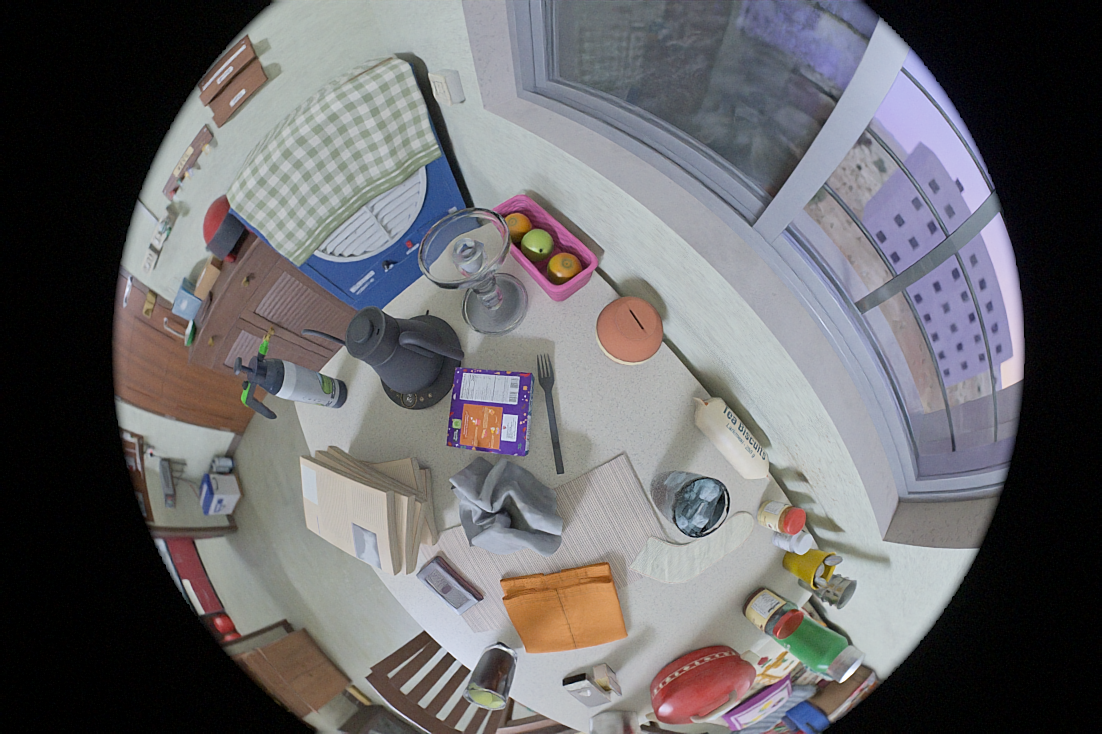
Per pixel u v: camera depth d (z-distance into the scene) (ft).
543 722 1.188
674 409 1.451
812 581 0.822
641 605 1.106
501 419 1.321
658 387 1.488
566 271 1.490
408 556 0.930
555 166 1.329
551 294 1.542
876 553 0.576
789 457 1.167
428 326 1.418
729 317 1.058
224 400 2.602
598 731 0.537
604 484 1.329
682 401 1.464
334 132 1.213
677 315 1.395
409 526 0.973
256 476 3.190
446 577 1.118
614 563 1.193
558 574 1.155
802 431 0.982
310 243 1.808
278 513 3.015
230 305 1.556
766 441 1.308
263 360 0.809
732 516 1.250
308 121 0.951
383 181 1.981
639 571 1.167
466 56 0.974
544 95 1.348
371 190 1.965
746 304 0.926
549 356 1.541
